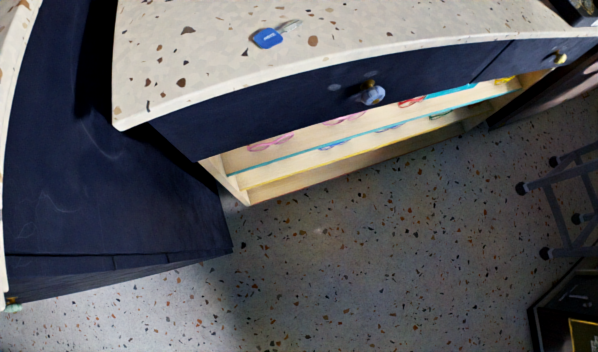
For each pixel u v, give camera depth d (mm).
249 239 981
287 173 741
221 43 213
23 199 139
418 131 783
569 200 1027
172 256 404
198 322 889
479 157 1084
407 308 909
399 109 612
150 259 328
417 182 1048
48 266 150
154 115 204
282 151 578
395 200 1026
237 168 567
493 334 858
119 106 196
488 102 826
